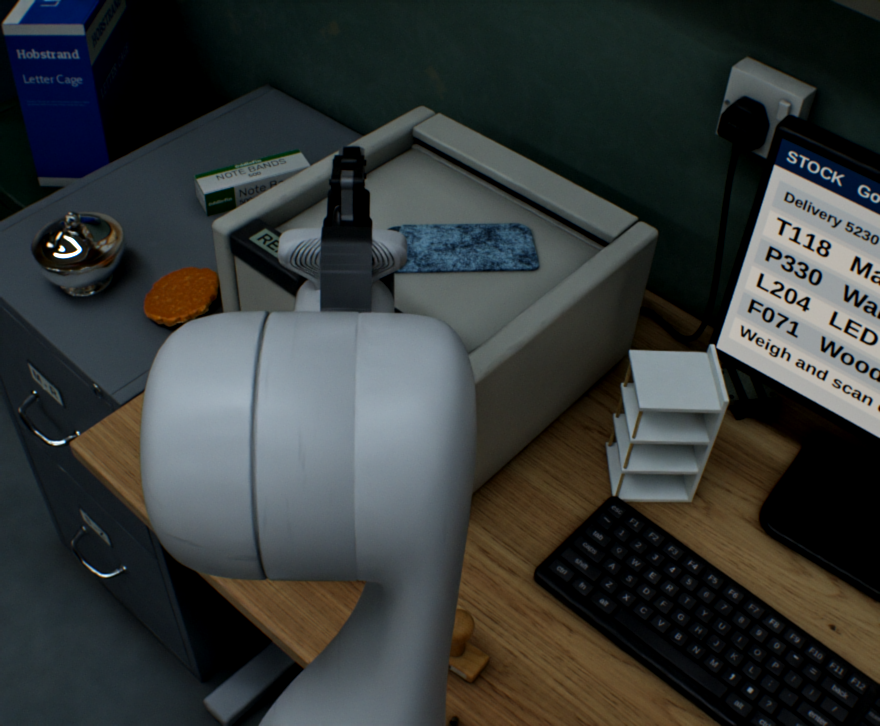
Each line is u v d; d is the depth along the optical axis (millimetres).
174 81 1862
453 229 1139
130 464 1106
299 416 307
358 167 795
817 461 1147
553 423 1184
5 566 1827
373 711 377
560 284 1050
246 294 1131
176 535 312
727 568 1057
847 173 882
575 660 975
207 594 1558
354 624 396
